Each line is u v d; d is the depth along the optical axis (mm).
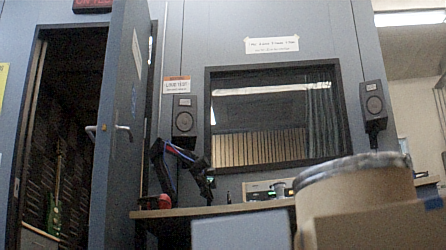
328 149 2997
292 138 5882
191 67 2915
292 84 4851
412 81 6792
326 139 2962
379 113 2728
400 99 6597
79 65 3916
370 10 3409
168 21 3062
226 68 2946
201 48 3000
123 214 1888
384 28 5394
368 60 3176
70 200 4391
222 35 3081
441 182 6003
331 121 3109
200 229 721
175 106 2534
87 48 3635
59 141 4079
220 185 2555
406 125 6392
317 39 3196
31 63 2686
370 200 1099
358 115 2943
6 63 2648
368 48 3229
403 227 769
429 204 804
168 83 2822
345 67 3116
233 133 5776
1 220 2144
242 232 724
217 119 5447
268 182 2471
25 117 2529
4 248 2056
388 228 761
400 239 756
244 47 3062
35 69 2733
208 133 2696
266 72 3064
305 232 792
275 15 3241
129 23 2131
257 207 1938
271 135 5843
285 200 1976
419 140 6300
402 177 1179
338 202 1108
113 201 1688
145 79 2721
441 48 6132
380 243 744
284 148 5791
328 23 3283
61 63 3838
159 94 2755
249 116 5412
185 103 2568
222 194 2529
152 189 2465
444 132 6428
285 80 4741
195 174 2208
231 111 5200
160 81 2801
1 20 2804
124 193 1938
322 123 3050
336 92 3113
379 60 3191
